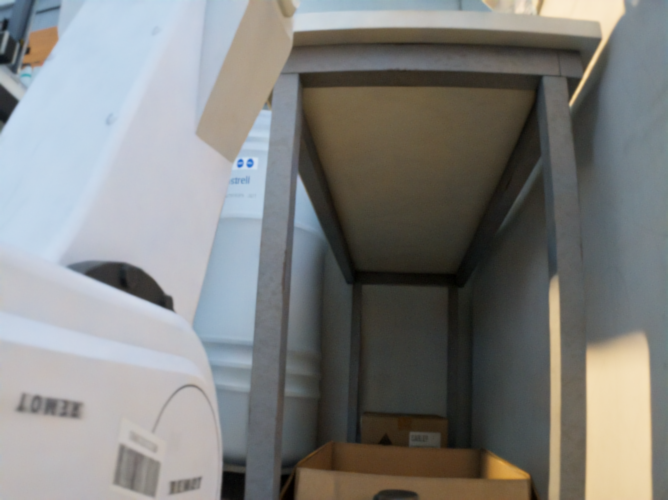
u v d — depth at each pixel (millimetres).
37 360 98
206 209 288
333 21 653
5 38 790
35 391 96
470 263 1557
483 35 629
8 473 86
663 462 448
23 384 93
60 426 104
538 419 948
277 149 656
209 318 1502
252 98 321
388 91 782
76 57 244
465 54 645
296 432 1491
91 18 267
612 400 594
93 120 205
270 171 650
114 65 227
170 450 159
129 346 144
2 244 97
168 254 242
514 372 1185
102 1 277
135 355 144
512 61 633
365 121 878
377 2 2324
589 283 704
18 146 210
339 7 2350
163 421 156
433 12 633
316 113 864
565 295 556
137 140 211
